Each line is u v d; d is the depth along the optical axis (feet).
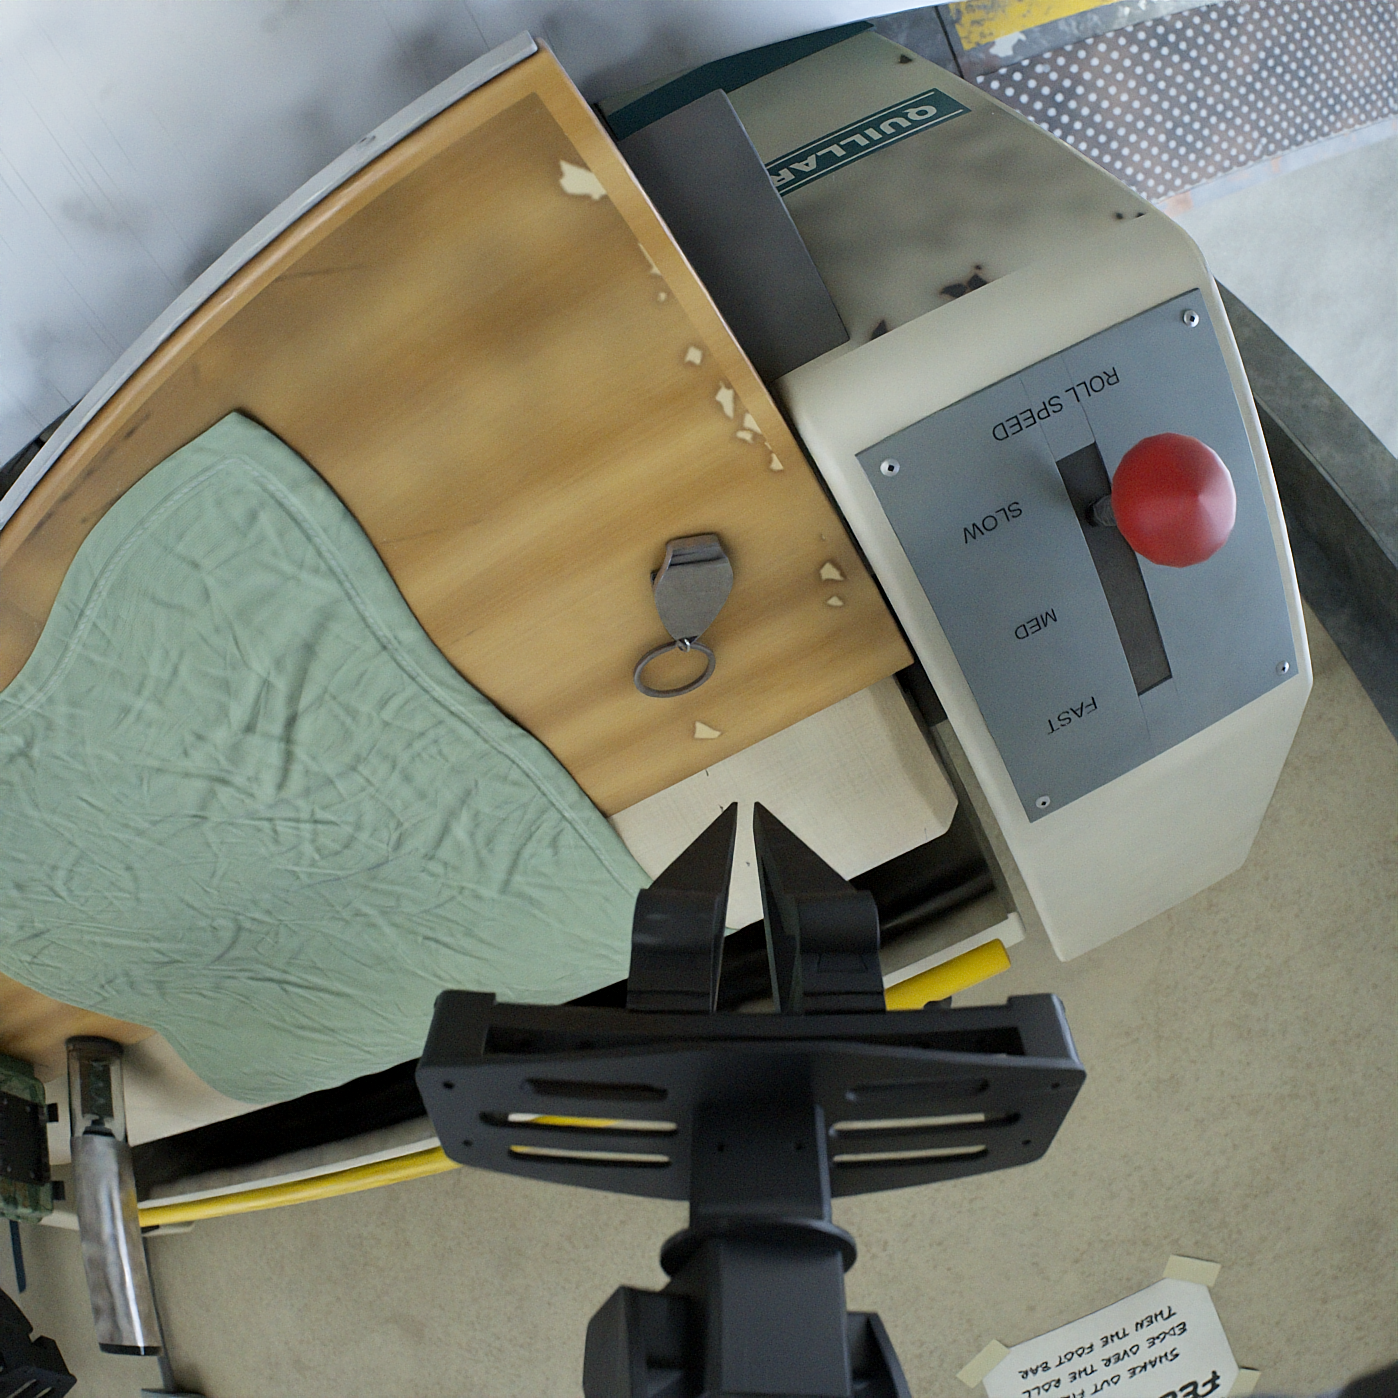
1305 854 1.988
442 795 1.229
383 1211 2.695
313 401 0.697
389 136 0.537
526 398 0.769
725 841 0.837
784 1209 0.516
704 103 0.644
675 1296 0.478
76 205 0.889
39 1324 3.214
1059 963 2.189
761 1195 0.526
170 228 0.993
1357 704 2.064
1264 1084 1.796
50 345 1.043
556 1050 0.635
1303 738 2.111
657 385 0.799
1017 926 1.646
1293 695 1.053
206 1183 2.182
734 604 1.083
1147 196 3.944
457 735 1.129
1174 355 0.818
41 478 0.648
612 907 1.469
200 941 1.394
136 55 0.755
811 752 1.351
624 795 1.370
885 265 0.931
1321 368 5.377
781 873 0.783
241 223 1.038
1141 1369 1.580
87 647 0.810
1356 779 1.990
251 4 0.773
